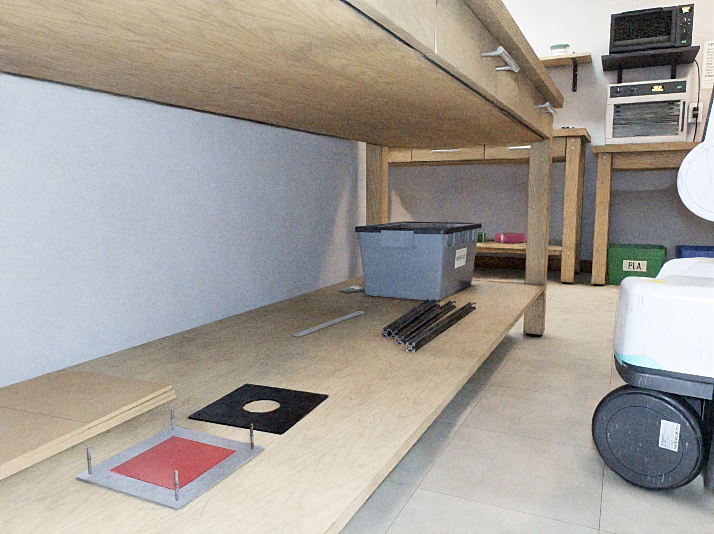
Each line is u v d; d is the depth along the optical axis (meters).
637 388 0.995
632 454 1.001
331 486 0.637
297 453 0.719
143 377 1.023
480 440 1.210
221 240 1.566
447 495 0.989
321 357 1.144
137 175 1.285
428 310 1.559
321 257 2.094
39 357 1.090
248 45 0.694
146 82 0.917
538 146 1.990
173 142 1.381
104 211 1.209
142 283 1.315
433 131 1.647
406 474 1.064
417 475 1.060
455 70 0.886
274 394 0.924
